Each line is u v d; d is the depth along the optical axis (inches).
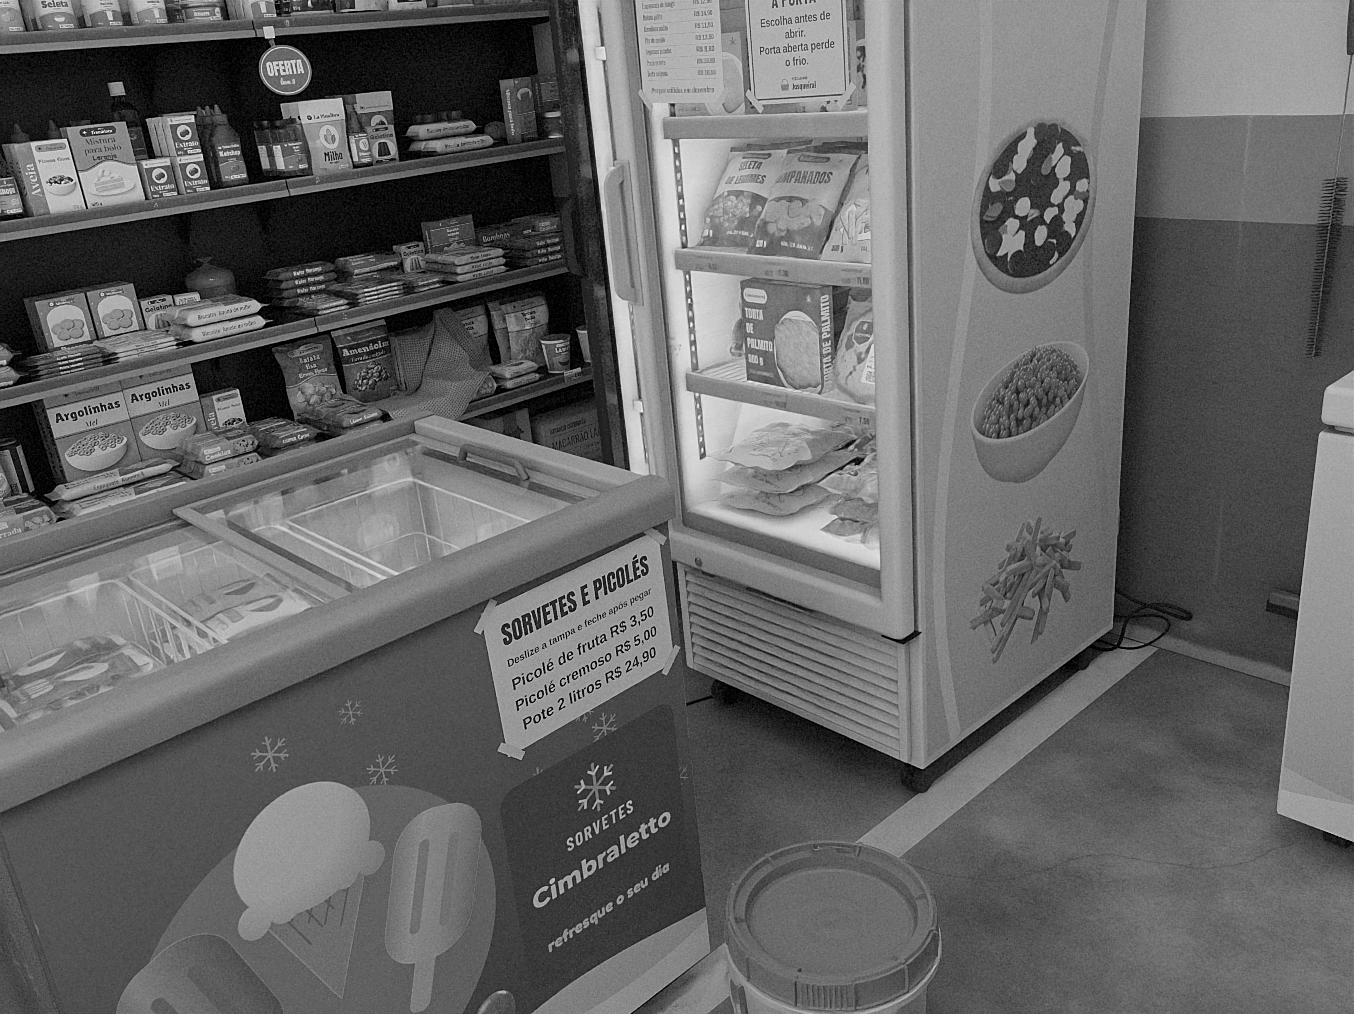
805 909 68.94
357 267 129.96
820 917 68.19
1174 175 96.51
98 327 113.05
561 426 147.68
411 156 129.39
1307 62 87.09
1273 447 97.61
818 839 89.59
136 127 113.44
